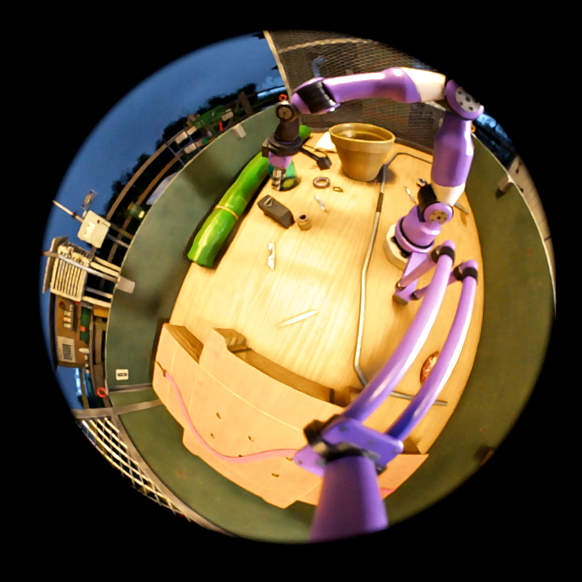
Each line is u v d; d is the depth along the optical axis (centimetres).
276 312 43.6
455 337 7.7
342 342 37.1
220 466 21.4
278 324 42.2
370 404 7.2
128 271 31.6
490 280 23.7
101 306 73.9
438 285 9.6
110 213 90.7
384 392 7.3
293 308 42.8
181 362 34.7
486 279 25.9
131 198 377.3
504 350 11.3
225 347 32.6
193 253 45.4
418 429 22.2
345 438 6.0
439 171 12.2
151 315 44.7
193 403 30.1
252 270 49.5
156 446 17.0
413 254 29.9
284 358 39.4
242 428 25.6
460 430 11.8
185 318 51.9
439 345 29.1
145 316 41.8
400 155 51.6
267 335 42.3
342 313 39.2
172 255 48.5
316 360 37.3
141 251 34.8
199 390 30.9
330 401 26.2
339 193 50.8
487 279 25.4
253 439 24.5
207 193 51.8
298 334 40.4
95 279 291.4
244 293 47.9
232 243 55.6
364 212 46.0
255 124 49.2
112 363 24.8
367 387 8.3
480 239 29.8
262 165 55.4
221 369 31.3
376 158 36.0
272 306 44.4
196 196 47.7
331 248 45.1
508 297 14.2
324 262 44.4
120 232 117.5
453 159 8.3
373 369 33.0
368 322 36.9
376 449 5.1
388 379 7.7
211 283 52.7
